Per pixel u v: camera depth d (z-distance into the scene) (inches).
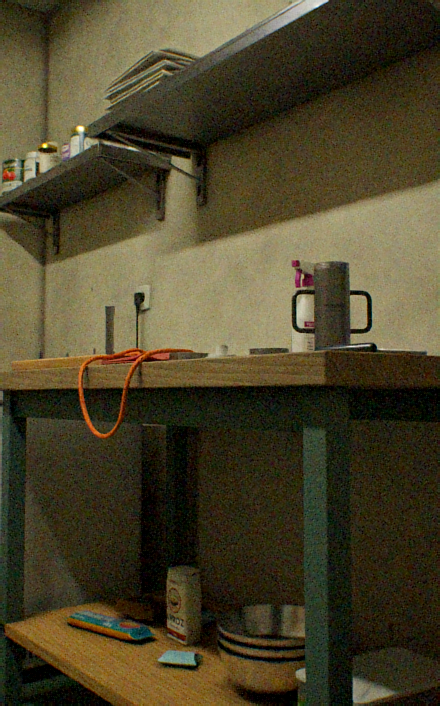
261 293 86.86
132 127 89.77
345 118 77.53
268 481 84.54
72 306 124.67
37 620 80.61
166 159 102.40
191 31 100.43
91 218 120.67
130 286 110.17
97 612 83.55
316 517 44.23
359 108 76.06
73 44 128.51
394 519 70.41
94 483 92.39
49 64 135.94
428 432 67.81
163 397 58.51
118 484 94.33
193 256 97.89
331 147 78.94
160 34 106.55
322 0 59.32
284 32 66.28
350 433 75.18
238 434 89.08
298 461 80.87
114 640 74.01
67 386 67.38
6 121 131.45
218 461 91.90
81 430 91.78
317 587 43.93
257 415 49.59
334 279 57.26
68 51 129.94
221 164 93.95
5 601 79.80
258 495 85.79
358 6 61.86
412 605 68.39
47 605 87.93
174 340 100.54
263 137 87.75
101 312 116.75
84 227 122.46
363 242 74.88
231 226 91.82
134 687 62.11
